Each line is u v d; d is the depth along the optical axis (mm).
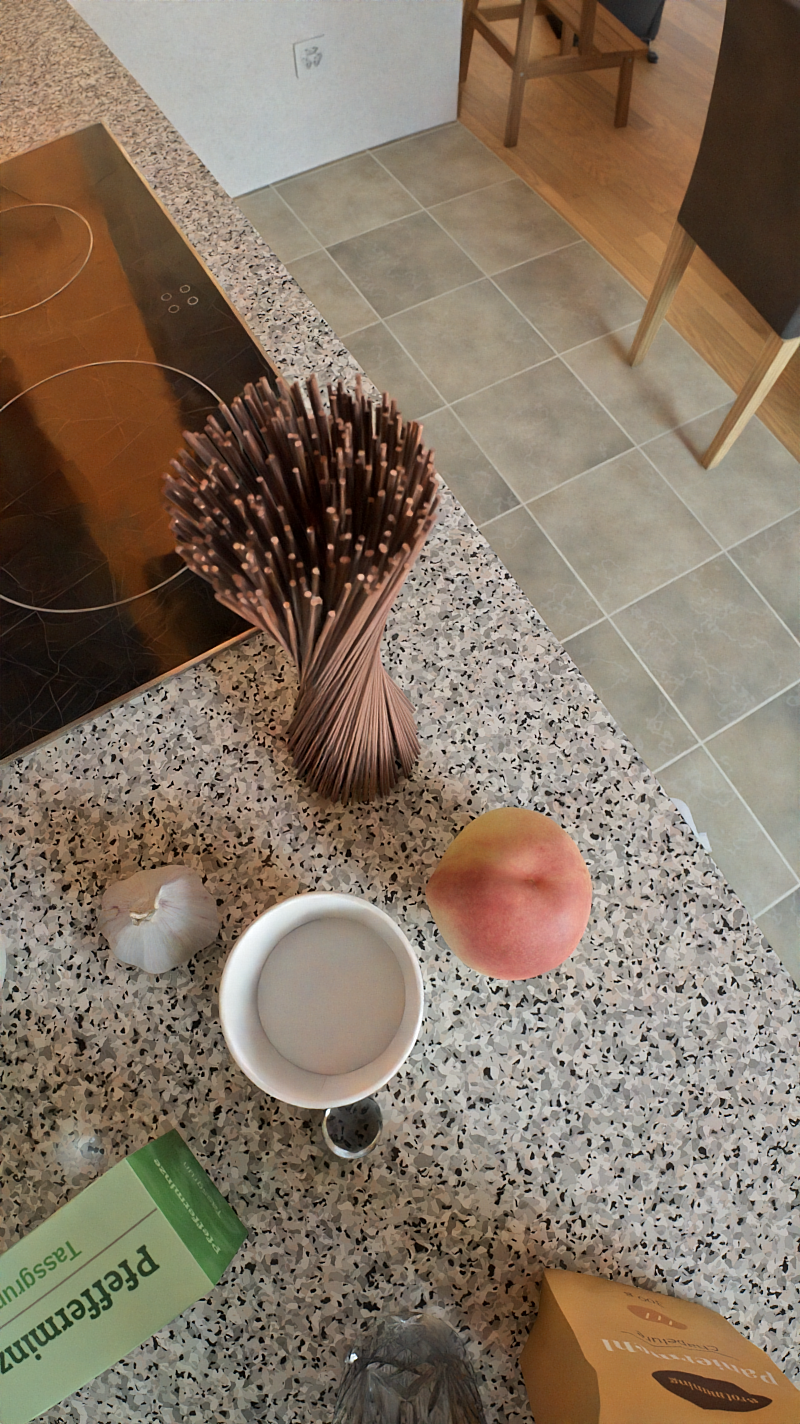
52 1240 288
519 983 395
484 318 1738
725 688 1417
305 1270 348
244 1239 342
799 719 1395
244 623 461
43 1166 363
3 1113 372
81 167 619
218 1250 310
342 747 374
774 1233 350
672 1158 364
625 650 1445
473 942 341
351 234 1843
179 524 213
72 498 494
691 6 2316
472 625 466
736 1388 242
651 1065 380
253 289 565
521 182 1917
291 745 423
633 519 1545
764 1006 389
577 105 2052
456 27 1767
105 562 477
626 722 1395
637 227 1856
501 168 1938
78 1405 322
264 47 1593
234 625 461
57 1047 383
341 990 389
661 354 1701
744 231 1198
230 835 422
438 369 1683
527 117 2027
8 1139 367
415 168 1938
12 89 683
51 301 559
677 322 1737
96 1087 377
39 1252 286
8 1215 354
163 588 470
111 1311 279
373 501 220
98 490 496
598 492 1568
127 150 634
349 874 414
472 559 482
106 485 497
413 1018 343
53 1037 385
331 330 549
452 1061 382
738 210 1185
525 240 1834
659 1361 254
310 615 214
